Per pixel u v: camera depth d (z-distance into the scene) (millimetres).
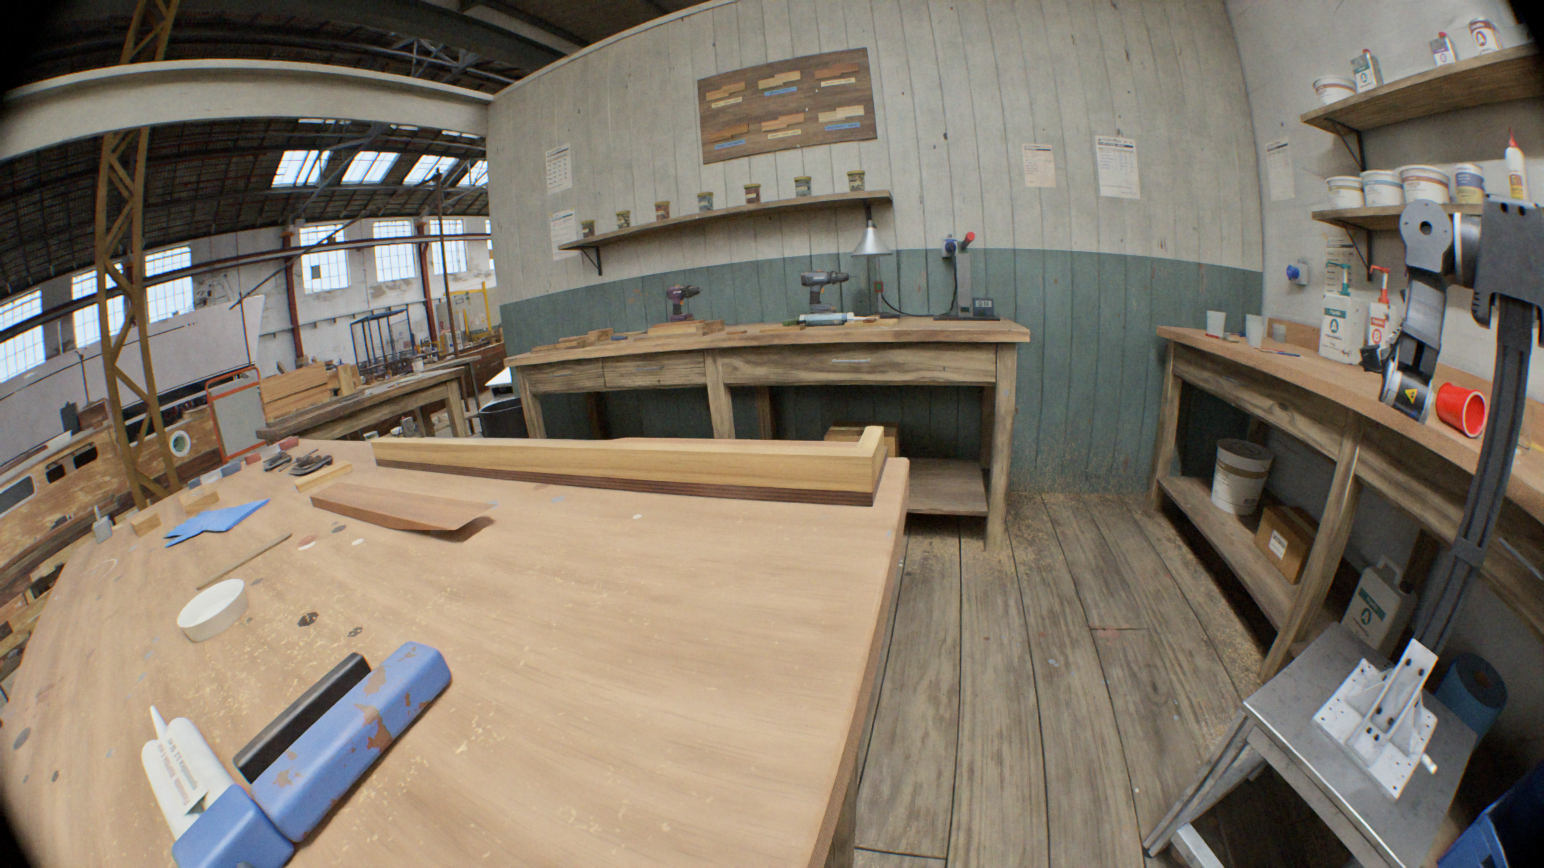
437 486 471
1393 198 508
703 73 2061
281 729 119
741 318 2479
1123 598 1414
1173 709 927
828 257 2241
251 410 2128
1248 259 1542
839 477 355
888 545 303
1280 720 398
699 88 2088
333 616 233
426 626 234
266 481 565
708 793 145
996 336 1536
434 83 1945
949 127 1850
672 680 202
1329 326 978
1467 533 173
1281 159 1150
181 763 68
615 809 137
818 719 177
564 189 2516
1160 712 935
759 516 357
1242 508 1425
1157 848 565
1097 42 1442
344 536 352
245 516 402
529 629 238
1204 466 1945
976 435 2310
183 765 68
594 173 2429
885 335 1655
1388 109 387
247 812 68
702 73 2063
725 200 2285
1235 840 516
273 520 394
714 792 146
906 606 1584
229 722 123
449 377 2132
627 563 304
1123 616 1330
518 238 2727
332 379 4723
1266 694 452
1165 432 1803
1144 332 1872
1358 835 174
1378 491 531
